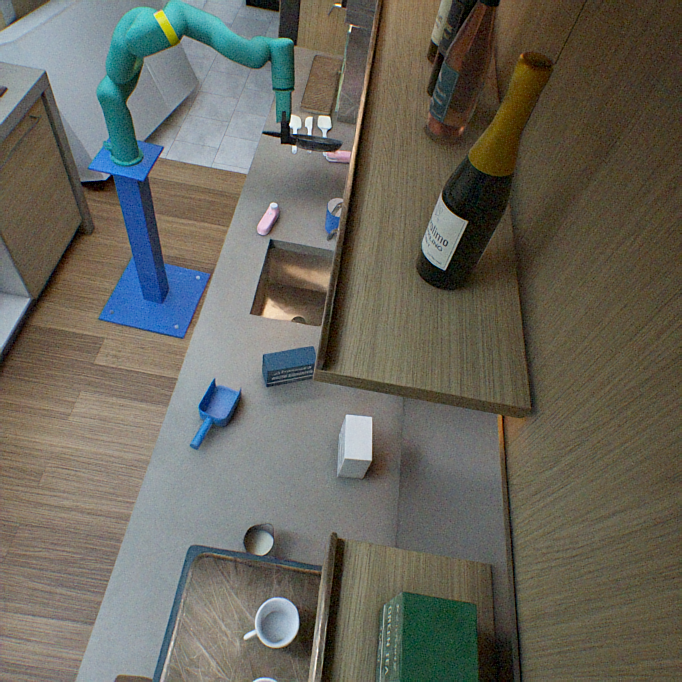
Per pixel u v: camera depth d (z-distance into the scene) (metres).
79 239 2.939
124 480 2.238
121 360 2.553
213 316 1.651
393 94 1.084
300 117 2.299
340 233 0.802
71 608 1.954
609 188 0.624
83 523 2.122
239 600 0.823
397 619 0.586
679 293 0.471
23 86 2.167
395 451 1.477
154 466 1.364
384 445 1.483
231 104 3.832
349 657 0.653
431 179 0.944
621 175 0.603
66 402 2.397
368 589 0.699
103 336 2.614
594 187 0.661
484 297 0.801
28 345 2.532
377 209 0.880
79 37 2.799
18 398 2.378
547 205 0.796
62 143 2.488
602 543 0.517
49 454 2.257
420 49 1.204
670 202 0.506
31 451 2.254
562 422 0.635
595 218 0.644
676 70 0.535
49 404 2.381
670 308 0.479
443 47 1.014
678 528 0.423
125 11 3.057
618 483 0.508
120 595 1.192
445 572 0.724
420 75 1.140
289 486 1.382
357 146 0.929
